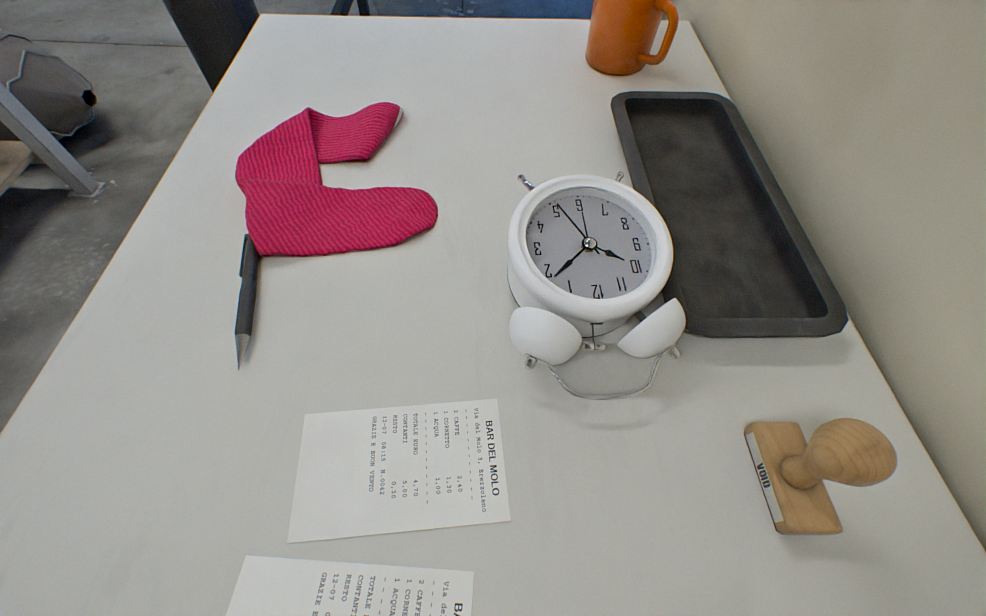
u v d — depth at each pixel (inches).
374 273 13.63
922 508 10.14
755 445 10.37
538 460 10.57
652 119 18.21
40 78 55.98
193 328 12.42
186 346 12.09
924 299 11.17
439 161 16.64
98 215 55.57
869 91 12.80
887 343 12.14
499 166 16.54
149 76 73.25
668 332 10.73
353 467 10.37
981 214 9.98
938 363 10.84
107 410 11.05
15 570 9.16
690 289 13.38
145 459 10.41
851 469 7.94
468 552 9.46
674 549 9.56
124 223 54.92
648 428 11.05
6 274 50.17
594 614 8.88
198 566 9.22
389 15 87.16
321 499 9.96
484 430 10.93
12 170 50.11
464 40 21.83
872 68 12.72
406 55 20.93
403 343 12.28
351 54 20.89
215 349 12.06
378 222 14.58
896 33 12.04
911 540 9.77
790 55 16.03
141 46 78.40
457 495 10.07
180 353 11.97
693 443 10.86
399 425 10.96
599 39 19.32
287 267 13.70
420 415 11.11
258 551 9.39
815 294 12.65
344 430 10.86
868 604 9.09
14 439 10.63
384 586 9.06
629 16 18.04
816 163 14.73
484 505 9.96
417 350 12.17
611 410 11.30
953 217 10.53
